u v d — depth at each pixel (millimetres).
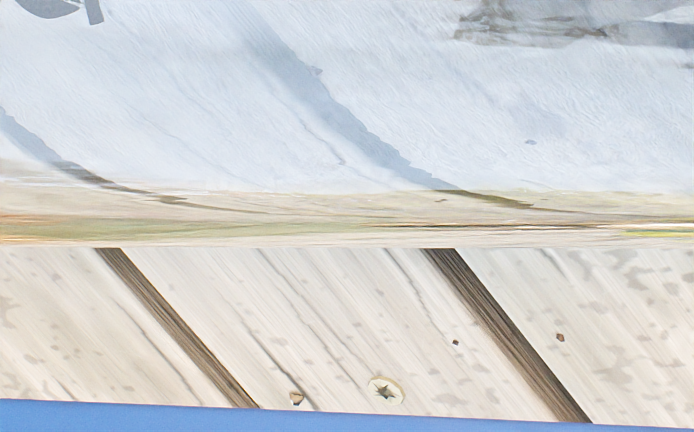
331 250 383
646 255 350
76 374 446
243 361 418
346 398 412
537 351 379
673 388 370
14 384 459
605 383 377
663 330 361
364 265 382
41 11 256
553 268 362
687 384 368
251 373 420
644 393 374
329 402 415
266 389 421
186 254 402
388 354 397
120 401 446
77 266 419
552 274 363
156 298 424
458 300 379
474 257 368
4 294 436
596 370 375
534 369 390
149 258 407
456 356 389
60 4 255
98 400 449
